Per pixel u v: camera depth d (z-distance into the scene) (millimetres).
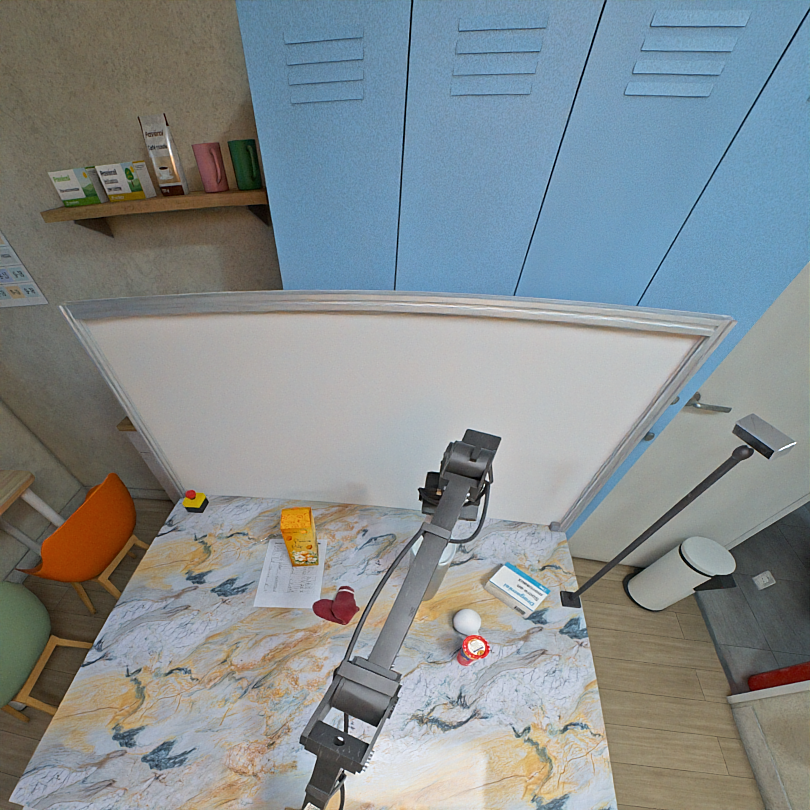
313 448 1017
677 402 834
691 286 623
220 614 1001
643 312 554
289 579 1058
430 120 496
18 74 722
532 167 525
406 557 1090
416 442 942
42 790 752
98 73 712
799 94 406
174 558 1121
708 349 585
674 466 1297
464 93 465
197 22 636
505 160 523
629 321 572
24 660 1126
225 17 627
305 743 375
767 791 1252
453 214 599
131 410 931
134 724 835
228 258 1045
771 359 904
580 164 511
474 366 724
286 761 785
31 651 1153
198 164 776
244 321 704
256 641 952
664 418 880
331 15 419
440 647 926
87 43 673
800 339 846
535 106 465
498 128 492
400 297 605
